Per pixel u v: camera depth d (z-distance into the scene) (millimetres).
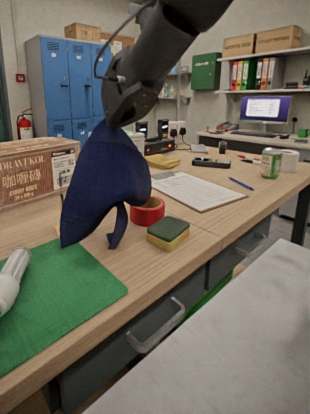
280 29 2428
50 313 372
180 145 1602
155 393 313
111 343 428
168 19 279
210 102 3427
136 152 481
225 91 2949
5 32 2626
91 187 447
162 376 332
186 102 3693
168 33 285
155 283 433
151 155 1201
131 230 604
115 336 431
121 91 377
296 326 399
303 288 477
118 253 517
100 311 377
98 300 394
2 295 356
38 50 2502
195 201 748
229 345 371
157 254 511
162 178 957
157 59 315
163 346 371
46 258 498
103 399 308
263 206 719
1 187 700
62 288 420
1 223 648
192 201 749
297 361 347
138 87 344
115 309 381
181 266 475
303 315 419
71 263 482
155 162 1125
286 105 2551
